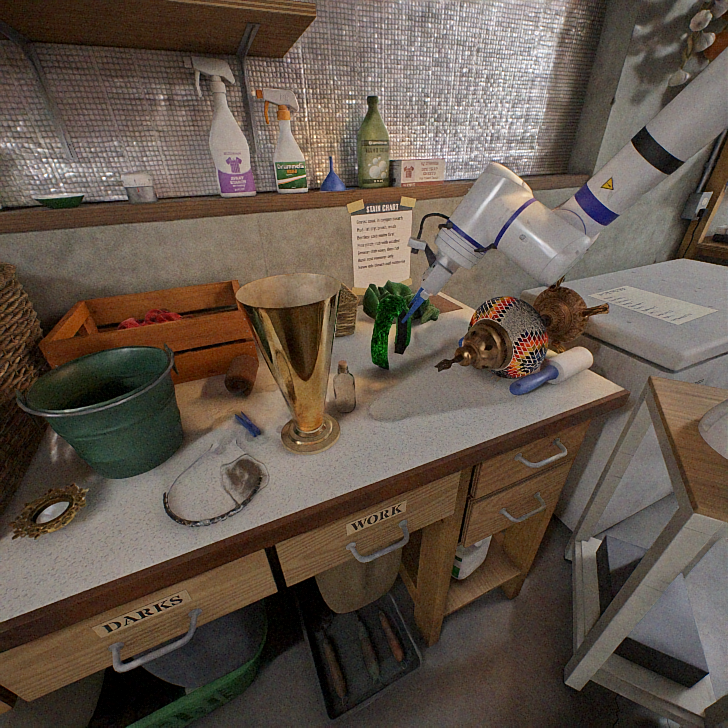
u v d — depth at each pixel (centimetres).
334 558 57.6
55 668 44.0
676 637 84.6
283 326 41.7
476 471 64.9
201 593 48.4
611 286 127.6
